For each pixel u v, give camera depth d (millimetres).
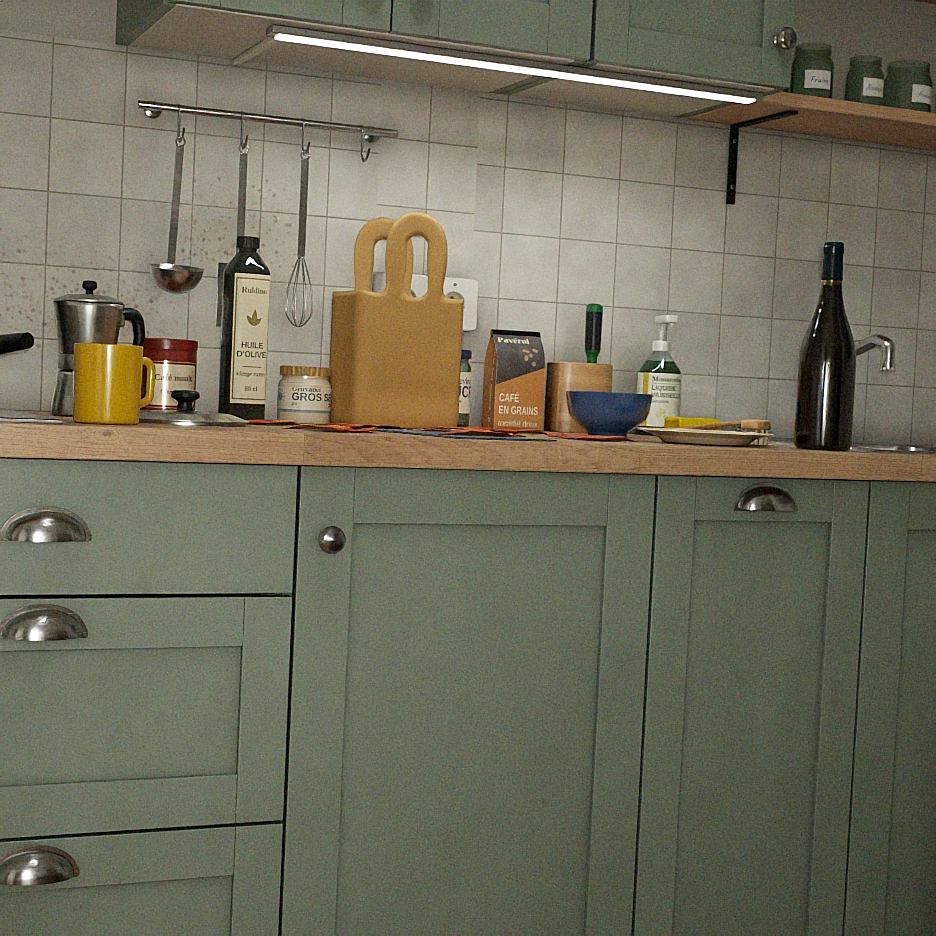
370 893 2047
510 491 2081
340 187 2562
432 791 2072
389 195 2596
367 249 2480
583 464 2087
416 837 2067
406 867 2064
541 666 2123
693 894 2240
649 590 2182
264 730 1969
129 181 2429
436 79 2563
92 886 1904
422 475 2031
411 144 2605
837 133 2876
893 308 3006
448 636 2067
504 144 2670
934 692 2387
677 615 2192
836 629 2299
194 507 1917
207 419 2062
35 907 1879
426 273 2630
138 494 1889
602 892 2173
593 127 2734
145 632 1903
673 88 2481
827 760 2307
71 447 1825
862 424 2994
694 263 2829
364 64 2471
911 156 3000
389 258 2379
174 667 1927
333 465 1951
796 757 2295
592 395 2462
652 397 2508
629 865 2187
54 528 1828
